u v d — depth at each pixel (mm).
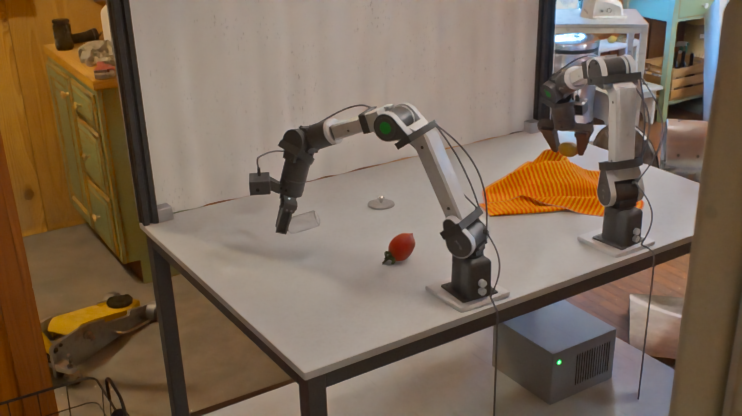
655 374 2799
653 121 5925
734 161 764
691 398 871
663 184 2570
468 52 2788
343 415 2621
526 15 2871
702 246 812
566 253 2166
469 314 1904
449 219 1884
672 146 2997
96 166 3708
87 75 3548
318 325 1867
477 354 2915
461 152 2837
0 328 2462
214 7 2285
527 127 3004
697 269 823
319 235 2275
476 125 2912
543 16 2883
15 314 2450
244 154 2474
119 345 3435
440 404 2666
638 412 2620
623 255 2147
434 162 1872
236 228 2320
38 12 4041
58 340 3278
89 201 4007
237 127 2434
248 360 3330
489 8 2782
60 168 4336
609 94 2094
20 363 2507
